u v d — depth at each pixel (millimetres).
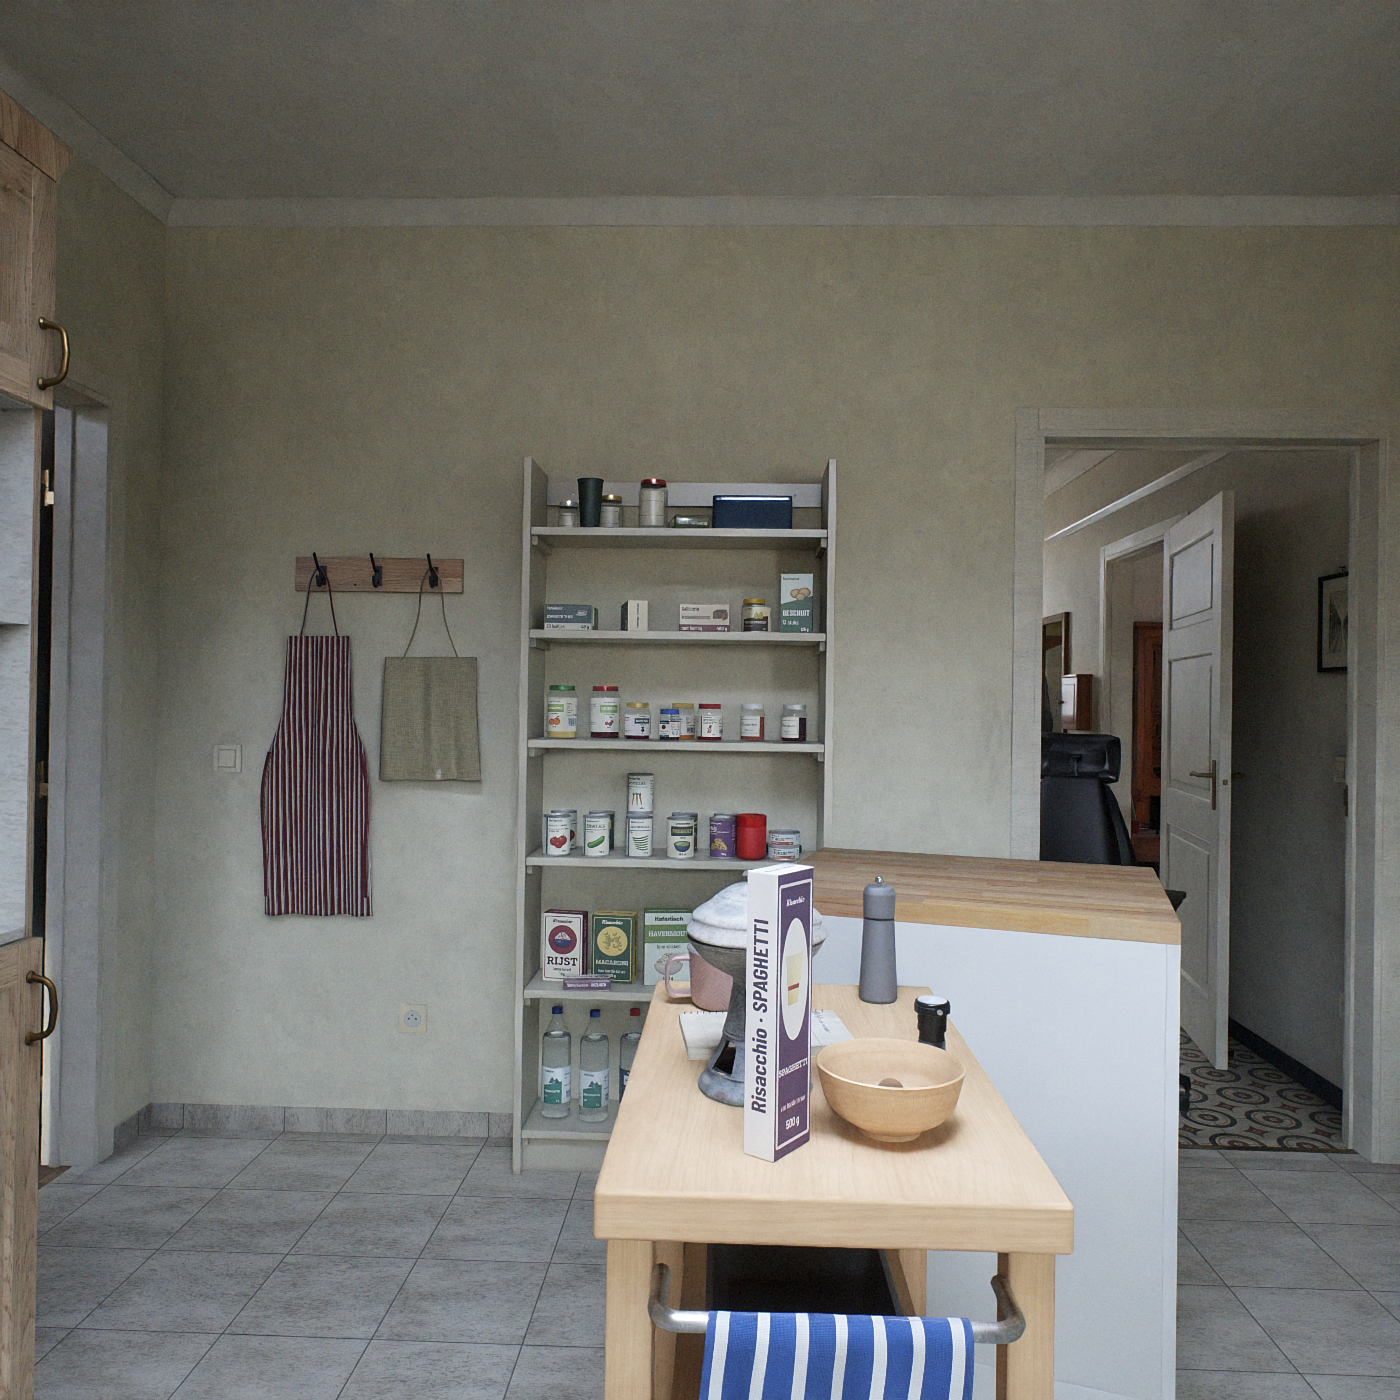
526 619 2846
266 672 3119
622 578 3083
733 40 2309
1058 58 2356
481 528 3099
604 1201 921
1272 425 3013
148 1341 2085
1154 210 3014
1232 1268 2417
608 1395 940
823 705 2878
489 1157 2942
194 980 3120
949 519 3051
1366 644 3053
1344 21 2215
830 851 2557
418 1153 2961
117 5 2223
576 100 2550
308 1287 2283
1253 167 2817
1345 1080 3107
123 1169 2835
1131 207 3011
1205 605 3966
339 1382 1969
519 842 2842
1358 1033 3064
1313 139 2675
